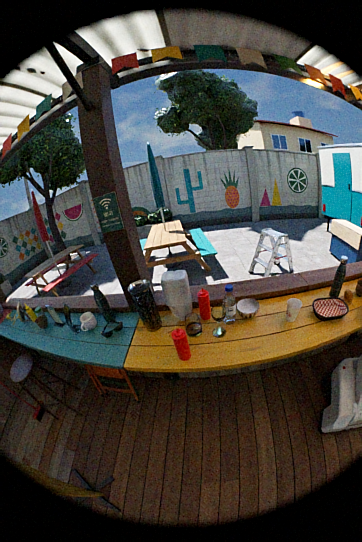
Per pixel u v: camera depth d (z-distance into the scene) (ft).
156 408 3.798
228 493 1.092
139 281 2.639
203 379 4.533
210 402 3.784
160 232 11.123
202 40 1.097
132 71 1.977
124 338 2.668
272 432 2.459
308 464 1.061
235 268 10.245
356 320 1.765
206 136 23.042
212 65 2.066
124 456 2.303
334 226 8.339
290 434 2.184
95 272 13.190
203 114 15.762
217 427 3.036
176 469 1.997
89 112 1.557
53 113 2.622
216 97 13.131
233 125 19.184
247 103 16.451
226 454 2.243
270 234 7.760
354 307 2.004
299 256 10.072
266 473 1.376
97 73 1.139
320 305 2.349
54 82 1.272
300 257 9.957
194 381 4.521
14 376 2.230
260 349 2.044
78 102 1.422
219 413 3.449
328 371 3.324
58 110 2.608
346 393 1.772
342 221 7.920
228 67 2.049
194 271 10.793
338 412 1.527
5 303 4.120
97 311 3.361
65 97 1.305
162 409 3.758
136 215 18.491
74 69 1.190
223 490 1.217
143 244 12.748
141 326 2.892
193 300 3.074
